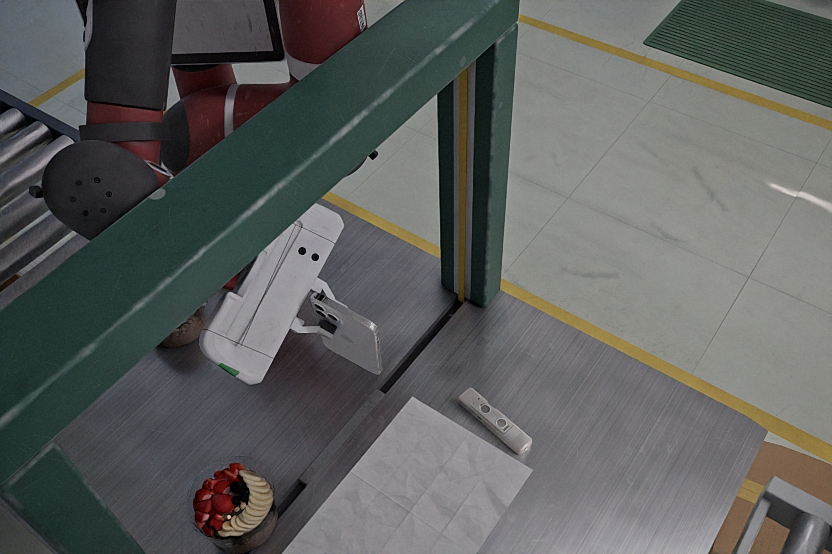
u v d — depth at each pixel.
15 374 0.567
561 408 1.166
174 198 0.678
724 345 2.164
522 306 1.290
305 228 0.823
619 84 2.923
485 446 1.130
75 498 0.641
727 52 3.015
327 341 0.918
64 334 0.588
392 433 1.149
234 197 0.676
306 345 1.255
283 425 1.164
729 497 1.077
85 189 0.727
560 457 1.115
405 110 0.802
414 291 1.318
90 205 0.729
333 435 1.150
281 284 0.811
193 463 1.129
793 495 1.080
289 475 1.112
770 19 3.149
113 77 0.845
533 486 1.089
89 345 0.582
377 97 0.759
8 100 1.758
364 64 0.794
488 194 1.094
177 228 0.655
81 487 0.642
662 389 1.181
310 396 1.194
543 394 1.182
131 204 0.736
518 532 1.048
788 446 1.964
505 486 1.090
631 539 1.037
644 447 1.121
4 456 0.557
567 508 1.067
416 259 1.364
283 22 0.945
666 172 2.612
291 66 0.986
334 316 0.808
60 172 0.728
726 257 2.366
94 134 0.858
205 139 1.039
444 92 1.012
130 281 0.619
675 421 1.146
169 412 1.185
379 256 1.371
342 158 0.746
